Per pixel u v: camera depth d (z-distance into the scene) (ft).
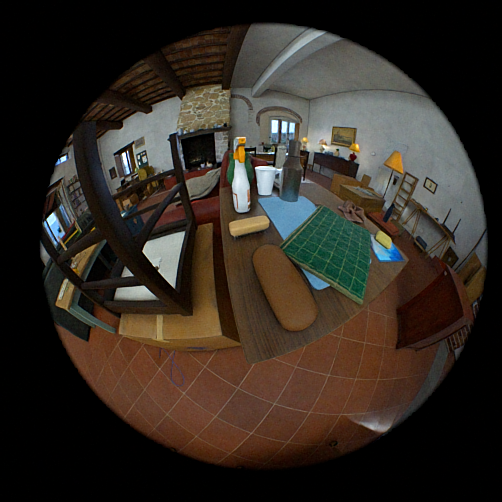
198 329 0.916
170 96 4.788
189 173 9.844
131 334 0.653
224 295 1.759
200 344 1.156
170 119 7.708
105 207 0.209
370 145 6.868
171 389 1.021
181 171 1.166
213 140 11.716
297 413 0.931
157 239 1.545
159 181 10.749
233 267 0.786
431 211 3.477
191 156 12.157
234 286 0.691
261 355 0.431
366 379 1.171
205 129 8.549
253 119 11.647
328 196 1.805
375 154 6.885
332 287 0.688
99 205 0.176
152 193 10.163
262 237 1.000
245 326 0.532
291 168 1.184
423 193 3.802
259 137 13.875
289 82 6.017
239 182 1.057
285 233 1.025
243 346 0.461
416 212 4.956
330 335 2.248
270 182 1.490
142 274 0.456
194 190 3.496
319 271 0.729
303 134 14.583
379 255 0.872
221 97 7.159
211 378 1.505
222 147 11.183
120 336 1.407
